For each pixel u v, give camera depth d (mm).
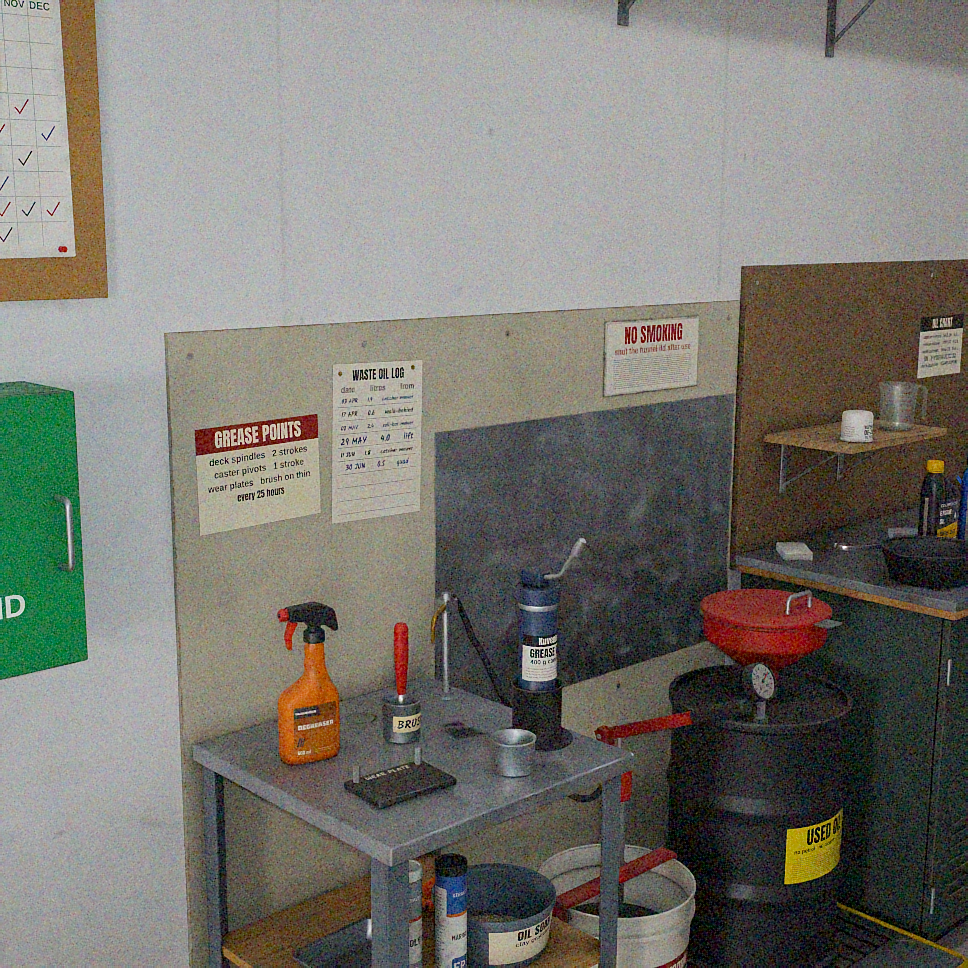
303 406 2399
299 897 2553
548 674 2310
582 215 2829
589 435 2921
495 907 2462
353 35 2374
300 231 2356
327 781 2175
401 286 2527
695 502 3210
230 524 2329
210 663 2342
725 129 3110
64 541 1958
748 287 3221
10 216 1991
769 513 3413
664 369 3057
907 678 3046
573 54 2745
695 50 2999
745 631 2828
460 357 2637
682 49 2969
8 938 2168
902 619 3036
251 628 2391
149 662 2273
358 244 2445
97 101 2058
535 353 2776
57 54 2004
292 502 2411
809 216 3383
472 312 2658
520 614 2306
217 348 2263
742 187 3183
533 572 2296
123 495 2196
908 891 3114
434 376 2598
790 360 3381
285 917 2467
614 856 2332
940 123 3743
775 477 3409
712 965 2889
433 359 2590
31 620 1940
